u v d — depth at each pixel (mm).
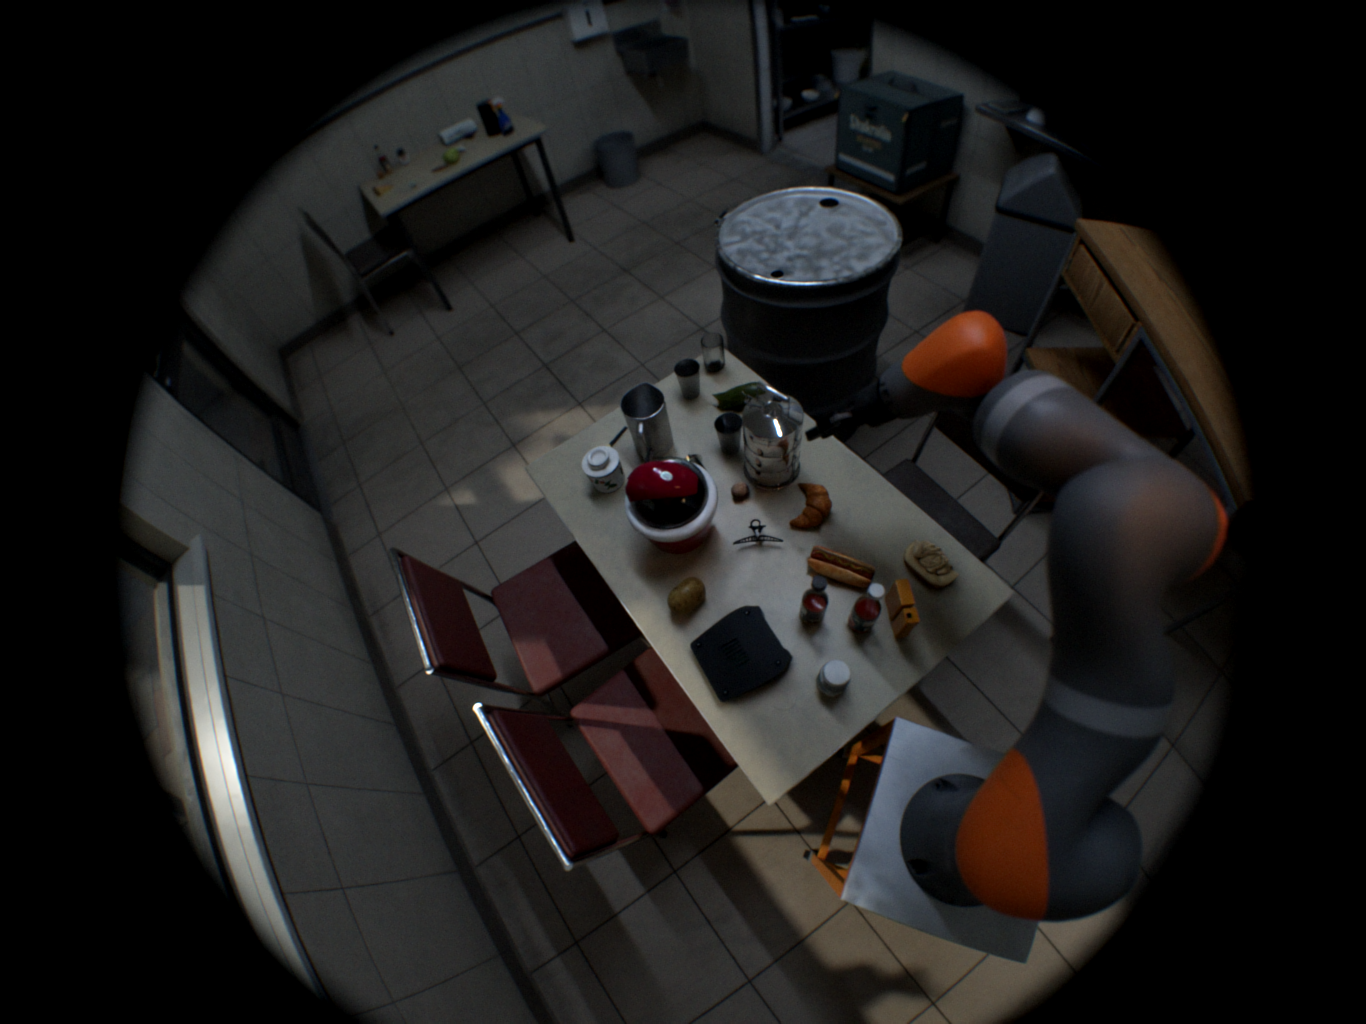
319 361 3172
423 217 3188
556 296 3040
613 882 1582
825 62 3904
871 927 1419
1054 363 1694
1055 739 512
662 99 3490
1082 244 1336
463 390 2766
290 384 3046
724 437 1288
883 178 2351
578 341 2805
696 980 1419
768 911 1484
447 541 2302
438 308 3198
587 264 3155
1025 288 2174
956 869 720
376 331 3206
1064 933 1302
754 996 1377
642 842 1628
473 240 3510
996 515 1970
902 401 804
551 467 1433
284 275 2890
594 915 1542
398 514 2424
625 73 3192
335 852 1139
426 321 3151
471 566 2220
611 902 1555
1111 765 467
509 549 2231
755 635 1072
